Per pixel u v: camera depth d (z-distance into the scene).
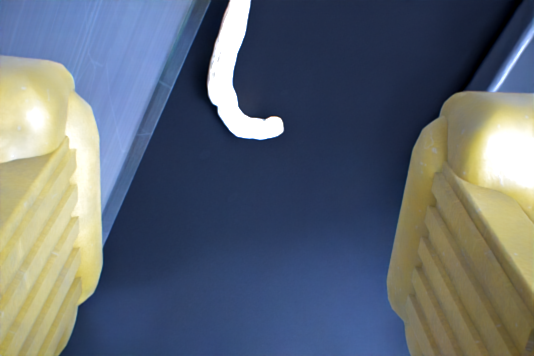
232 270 0.405
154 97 0.123
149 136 0.128
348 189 0.422
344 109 0.365
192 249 0.367
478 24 0.387
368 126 0.389
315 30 0.312
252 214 0.379
